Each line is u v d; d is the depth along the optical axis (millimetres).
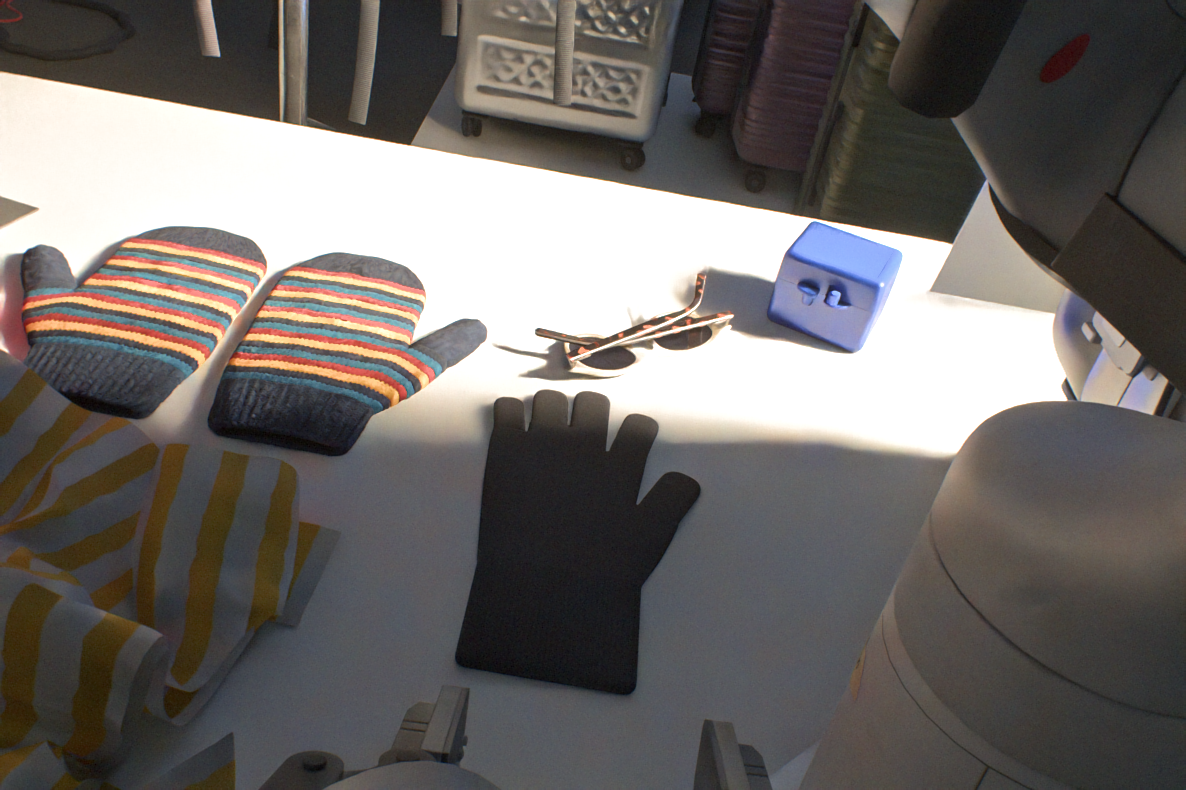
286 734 406
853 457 623
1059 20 169
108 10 3598
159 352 575
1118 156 202
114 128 824
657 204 879
